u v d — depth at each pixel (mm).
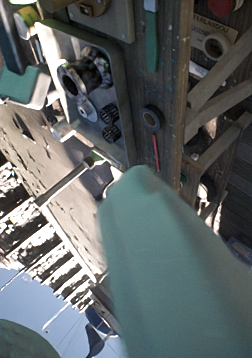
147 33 517
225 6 828
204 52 1068
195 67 1199
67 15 645
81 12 561
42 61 859
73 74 638
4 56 149
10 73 158
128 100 724
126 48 606
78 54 746
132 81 671
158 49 538
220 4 834
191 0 453
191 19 484
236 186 2023
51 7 479
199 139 1664
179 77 564
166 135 722
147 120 710
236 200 2131
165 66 563
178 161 804
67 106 960
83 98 681
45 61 879
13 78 158
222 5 832
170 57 537
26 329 80
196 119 734
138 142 846
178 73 553
